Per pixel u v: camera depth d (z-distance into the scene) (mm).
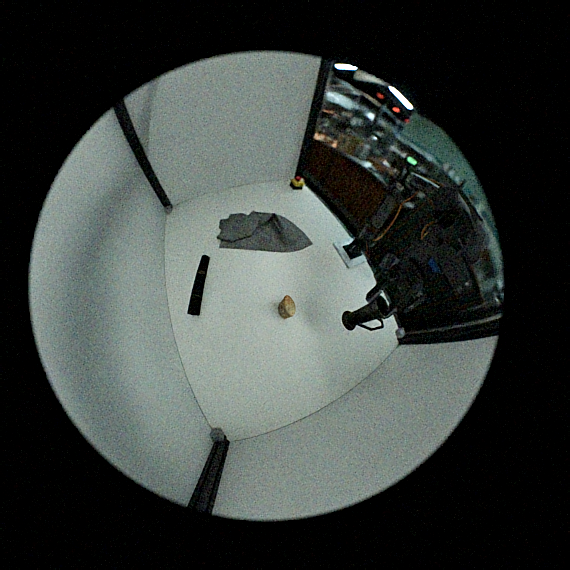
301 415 338
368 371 398
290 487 82
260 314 459
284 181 770
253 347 419
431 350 243
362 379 386
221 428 302
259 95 229
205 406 329
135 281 288
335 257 567
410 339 372
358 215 1355
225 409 333
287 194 709
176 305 446
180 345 398
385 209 336
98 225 155
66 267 76
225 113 284
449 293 534
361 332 455
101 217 162
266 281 503
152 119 169
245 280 499
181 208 627
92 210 128
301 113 340
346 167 1141
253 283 497
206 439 237
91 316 121
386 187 829
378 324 469
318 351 425
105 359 121
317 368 404
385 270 189
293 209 658
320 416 309
